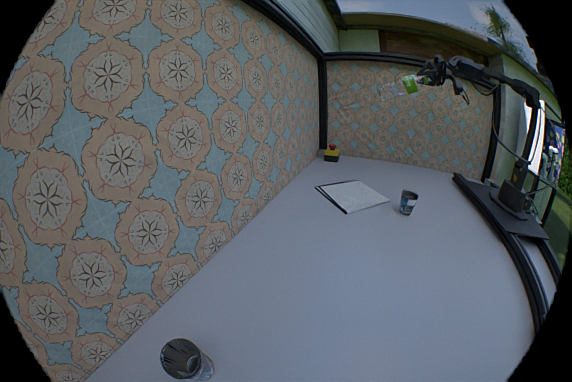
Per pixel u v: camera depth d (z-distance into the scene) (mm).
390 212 405
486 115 394
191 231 260
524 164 147
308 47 546
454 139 567
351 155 896
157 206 199
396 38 1587
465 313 122
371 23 1531
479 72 211
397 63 562
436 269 221
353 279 248
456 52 1110
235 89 291
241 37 261
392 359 119
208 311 208
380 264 265
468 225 294
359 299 213
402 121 687
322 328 182
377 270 255
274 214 440
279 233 372
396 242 307
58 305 51
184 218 244
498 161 1127
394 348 131
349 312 197
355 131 829
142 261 179
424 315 156
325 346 158
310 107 703
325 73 730
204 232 287
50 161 62
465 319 113
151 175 185
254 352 157
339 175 654
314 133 809
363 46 1921
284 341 170
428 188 510
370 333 162
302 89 590
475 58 915
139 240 176
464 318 116
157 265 202
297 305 219
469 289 153
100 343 88
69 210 89
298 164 667
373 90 690
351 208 425
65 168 81
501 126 943
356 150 871
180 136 215
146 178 179
